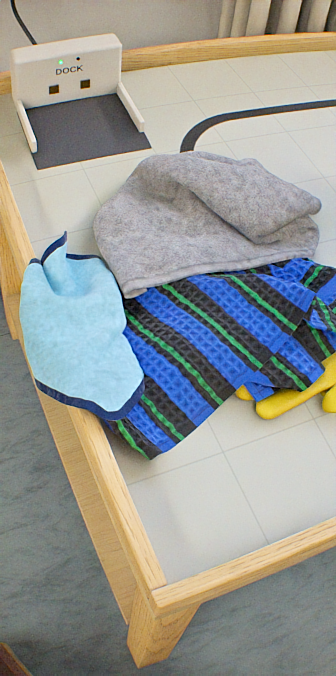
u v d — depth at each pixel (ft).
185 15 3.551
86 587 3.333
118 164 2.667
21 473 3.670
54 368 1.981
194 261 2.233
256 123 2.925
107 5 3.304
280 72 3.221
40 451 3.761
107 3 3.293
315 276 2.317
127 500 1.756
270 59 3.292
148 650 2.592
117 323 2.082
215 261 2.251
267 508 1.882
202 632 3.247
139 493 1.874
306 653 3.211
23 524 3.497
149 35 3.581
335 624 3.315
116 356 2.041
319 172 2.766
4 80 2.847
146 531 1.810
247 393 2.051
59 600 3.274
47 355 2.006
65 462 3.259
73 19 3.297
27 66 2.644
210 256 2.261
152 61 3.098
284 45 3.310
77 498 3.157
